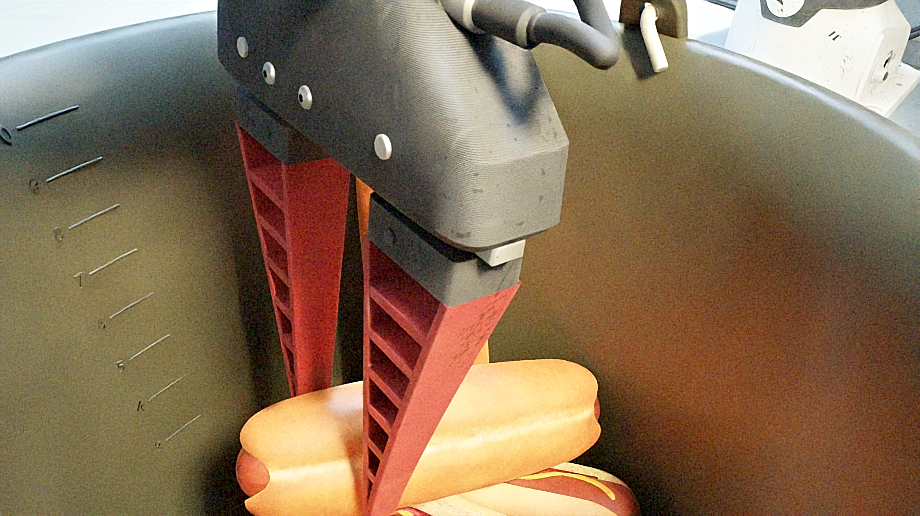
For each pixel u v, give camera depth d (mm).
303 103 189
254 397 338
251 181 252
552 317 322
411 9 152
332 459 254
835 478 202
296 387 275
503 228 157
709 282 259
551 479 309
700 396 272
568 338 321
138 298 283
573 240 300
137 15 944
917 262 185
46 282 251
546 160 157
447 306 172
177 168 277
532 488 307
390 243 183
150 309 288
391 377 214
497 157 149
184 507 328
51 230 249
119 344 281
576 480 309
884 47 692
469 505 287
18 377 246
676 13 253
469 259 168
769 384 238
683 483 287
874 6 652
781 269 230
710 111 247
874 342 193
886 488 177
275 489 248
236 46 218
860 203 205
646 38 256
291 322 259
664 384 289
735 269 248
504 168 150
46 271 251
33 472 253
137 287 281
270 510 249
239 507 355
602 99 271
